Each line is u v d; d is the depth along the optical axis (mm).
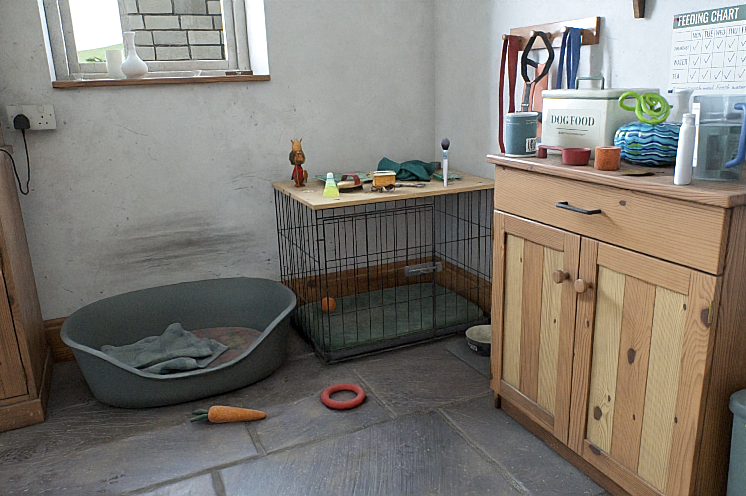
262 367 2133
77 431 1898
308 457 1726
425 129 2812
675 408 1262
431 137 2835
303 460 1712
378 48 2625
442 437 1798
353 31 2561
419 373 2189
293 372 2235
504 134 2349
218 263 2561
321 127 2604
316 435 1834
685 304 1211
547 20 2042
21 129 2104
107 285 2399
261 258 2634
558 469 1634
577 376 1529
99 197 2310
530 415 1740
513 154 1648
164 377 1948
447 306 2620
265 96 2476
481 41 2400
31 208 2225
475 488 1572
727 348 1194
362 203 2130
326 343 2307
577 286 1433
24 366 1897
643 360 1332
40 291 2304
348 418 1917
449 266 2857
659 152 1366
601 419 1481
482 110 2460
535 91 2081
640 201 1269
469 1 2436
